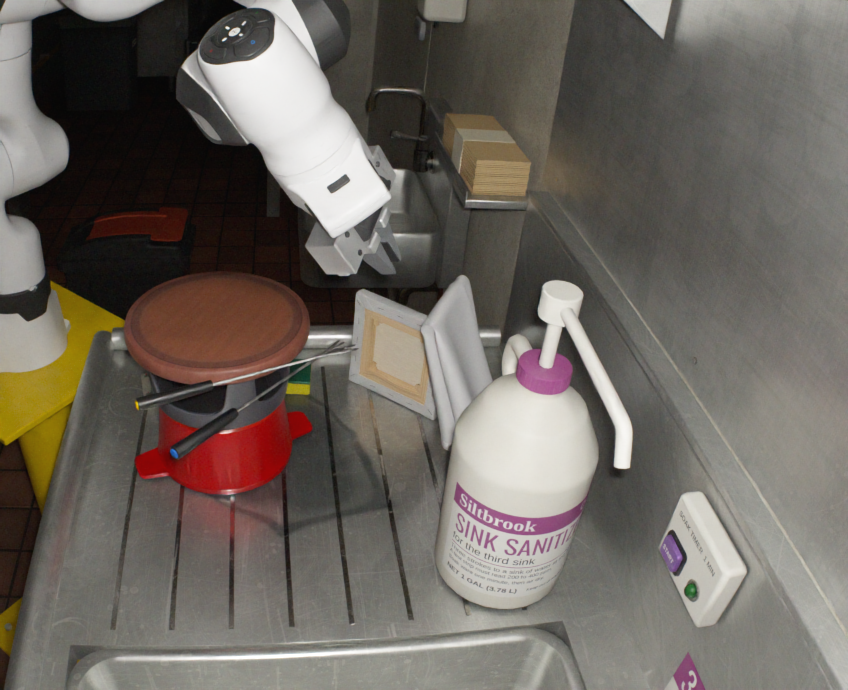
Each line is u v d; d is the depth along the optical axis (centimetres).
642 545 78.6
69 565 79.5
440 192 165.6
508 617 82.0
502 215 139.7
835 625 51.2
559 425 71.7
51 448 126.1
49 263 299.5
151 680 73.3
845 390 52.3
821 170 54.3
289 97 59.2
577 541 92.6
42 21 427.1
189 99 64.3
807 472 56.6
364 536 89.8
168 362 79.5
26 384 112.2
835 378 53.5
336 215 64.0
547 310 67.7
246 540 86.9
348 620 79.4
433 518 93.5
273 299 92.2
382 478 98.2
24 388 111.3
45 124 101.8
